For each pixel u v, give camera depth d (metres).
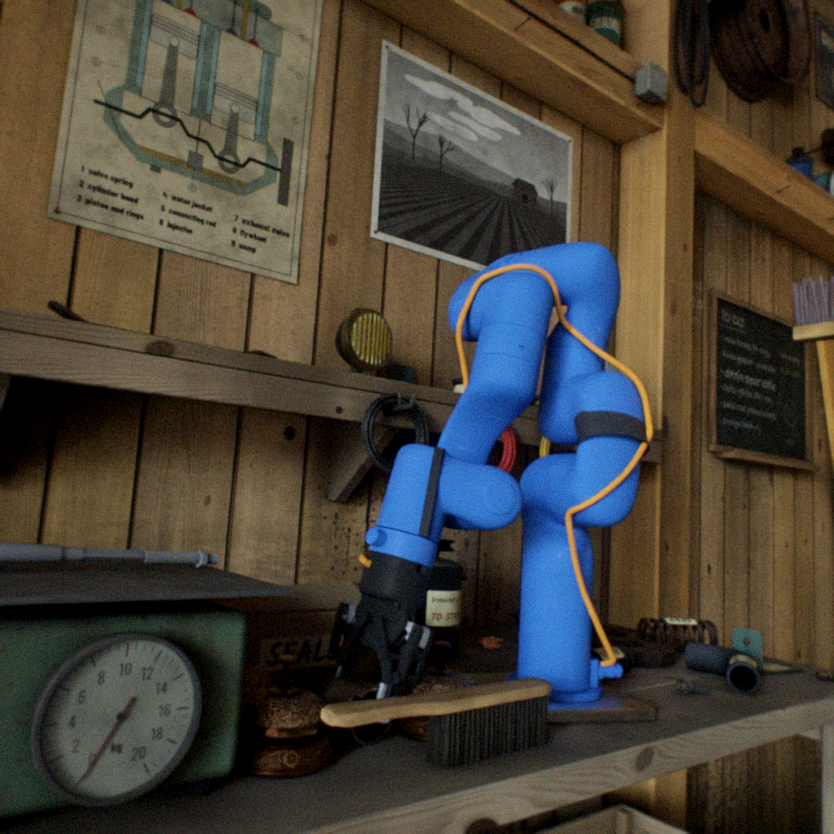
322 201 1.382
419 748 0.756
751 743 0.953
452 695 0.721
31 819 0.545
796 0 2.440
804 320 1.483
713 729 0.901
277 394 1.046
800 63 2.436
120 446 1.128
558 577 0.947
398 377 1.425
